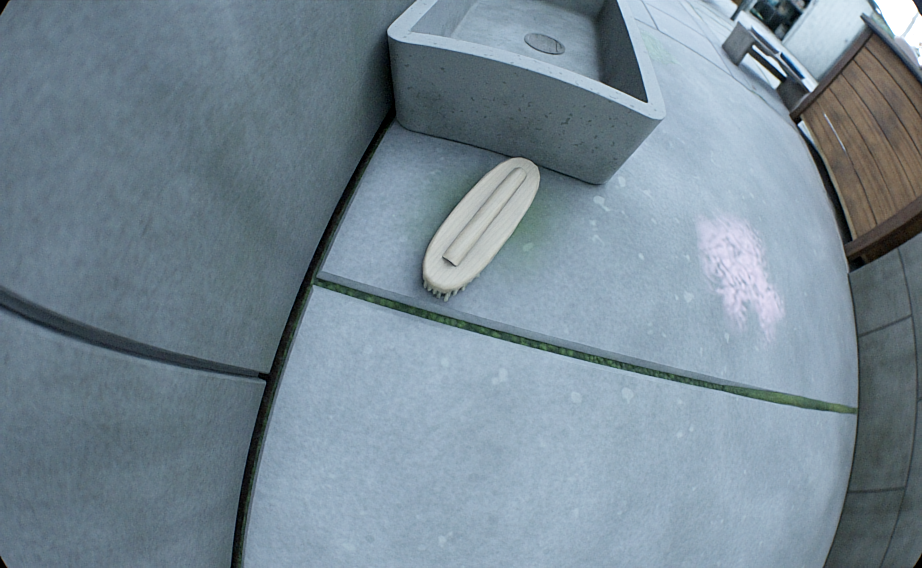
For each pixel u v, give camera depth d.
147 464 0.099
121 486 0.075
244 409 0.208
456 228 0.275
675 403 0.279
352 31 0.197
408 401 0.257
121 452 0.081
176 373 0.128
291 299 0.261
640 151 0.391
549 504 0.238
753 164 0.453
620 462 0.256
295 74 0.160
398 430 0.249
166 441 0.117
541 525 0.231
